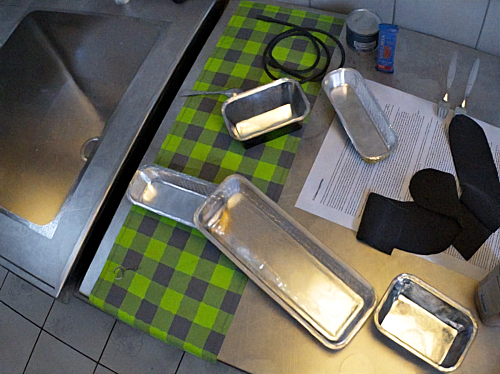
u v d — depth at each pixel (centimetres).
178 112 90.6
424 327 65.7
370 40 86.8
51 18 116.2
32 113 130.4
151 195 82.7
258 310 71.2
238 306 72.0
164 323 72.3
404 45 89.8
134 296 75.1
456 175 75.6
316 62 89.8
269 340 68.9
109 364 155.9
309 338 68.1
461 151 77.0
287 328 69.3
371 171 78.5
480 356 62.0
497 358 61.3
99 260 79.1
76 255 78.5
